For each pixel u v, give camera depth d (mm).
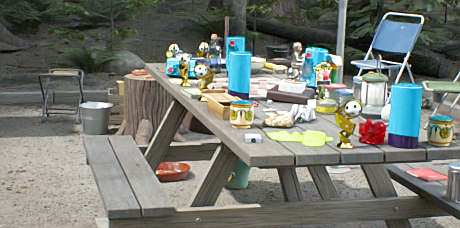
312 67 3563
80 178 4855
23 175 4884
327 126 2926
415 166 3620
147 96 5787
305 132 2753
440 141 2645
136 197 3056
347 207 3188
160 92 5806
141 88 5776
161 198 3027
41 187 4643
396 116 2599
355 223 4158
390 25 7670
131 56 8772
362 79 3099
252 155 2458
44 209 4244
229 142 2692
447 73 9411
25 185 4674
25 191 4554
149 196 3048
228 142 2706
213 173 3055
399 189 4816
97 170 3397
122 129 5926
